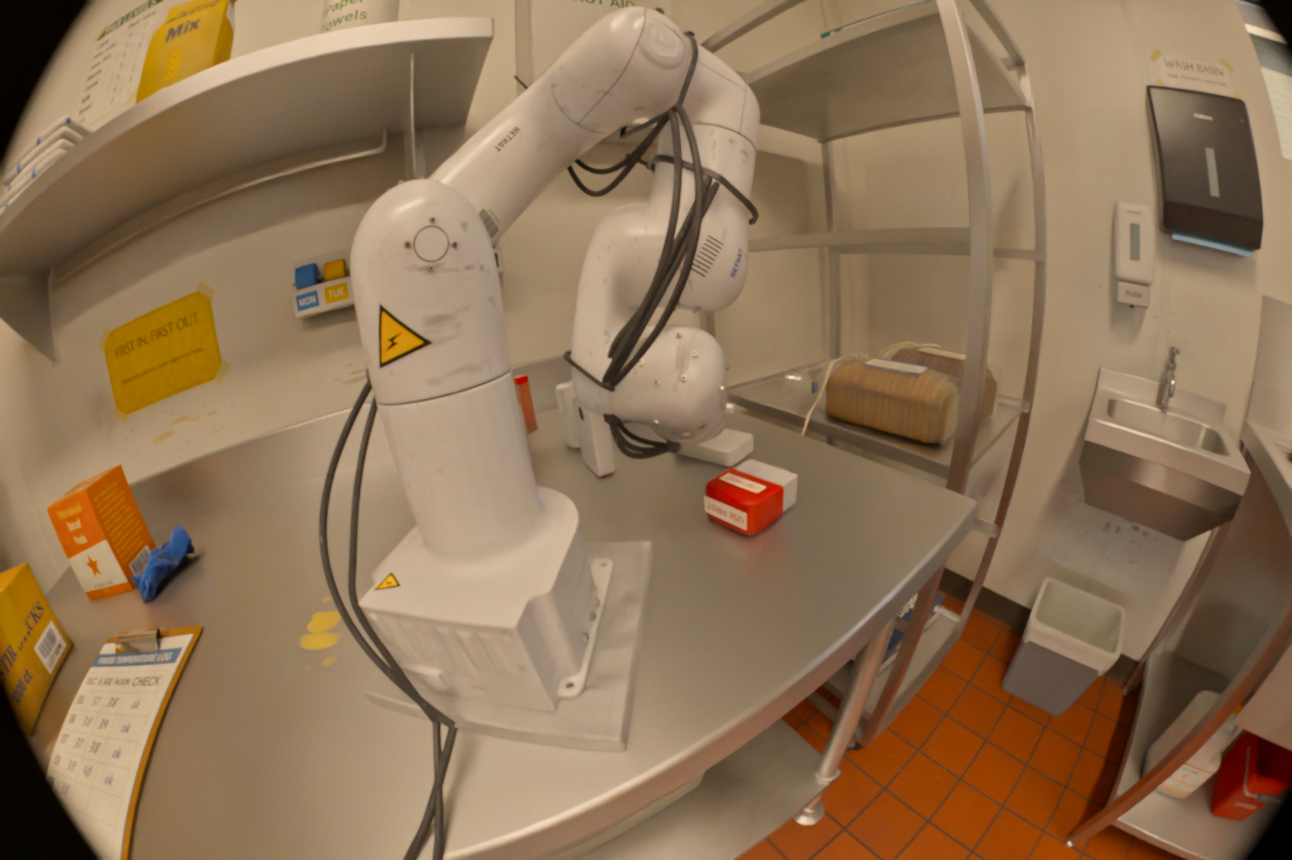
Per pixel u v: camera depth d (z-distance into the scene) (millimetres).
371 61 296
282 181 430
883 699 666
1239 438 363
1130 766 329
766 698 212
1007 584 1061
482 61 388
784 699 220
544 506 262
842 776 759
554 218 725
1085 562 811
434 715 167
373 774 150
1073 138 580
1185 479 381
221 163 316
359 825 116
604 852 489
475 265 176
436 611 176
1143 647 604
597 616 262
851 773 761
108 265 231
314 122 367
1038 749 619
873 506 387
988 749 691
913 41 387
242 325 455
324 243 510
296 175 442
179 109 152
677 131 226
